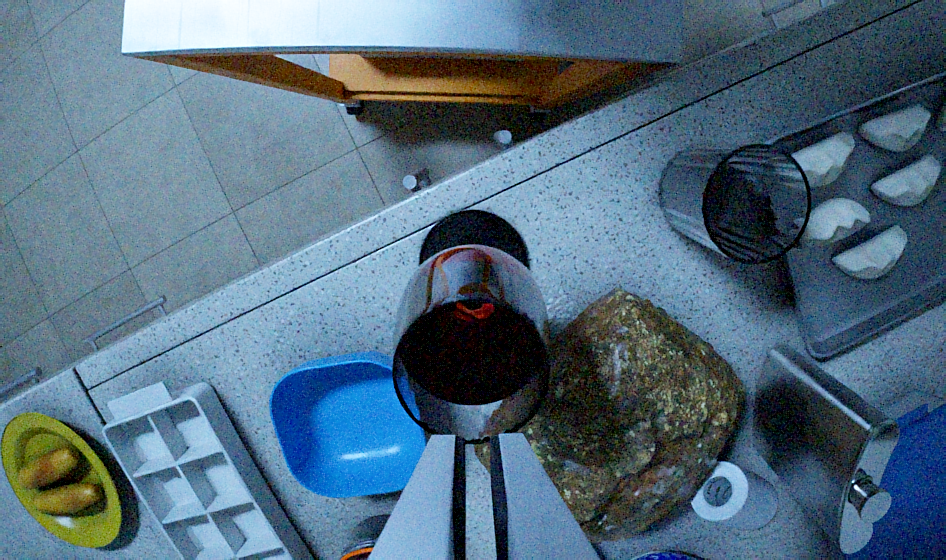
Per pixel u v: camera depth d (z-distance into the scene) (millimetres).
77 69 1179
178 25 375
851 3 396
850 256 406
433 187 411
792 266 401
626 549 455
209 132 1210
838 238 399
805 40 400
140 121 1202
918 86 388
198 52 387
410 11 379
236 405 429
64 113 1192
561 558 77
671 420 349
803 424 359
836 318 428
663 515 374
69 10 1157
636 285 422
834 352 412
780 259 423
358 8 378
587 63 574
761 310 428
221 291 417
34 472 405
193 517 440
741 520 385
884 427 291
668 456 356
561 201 413
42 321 1261
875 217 417
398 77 992
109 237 1236
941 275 424
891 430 291
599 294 423
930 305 432
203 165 1220
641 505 353
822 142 392
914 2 398
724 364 390
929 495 395
